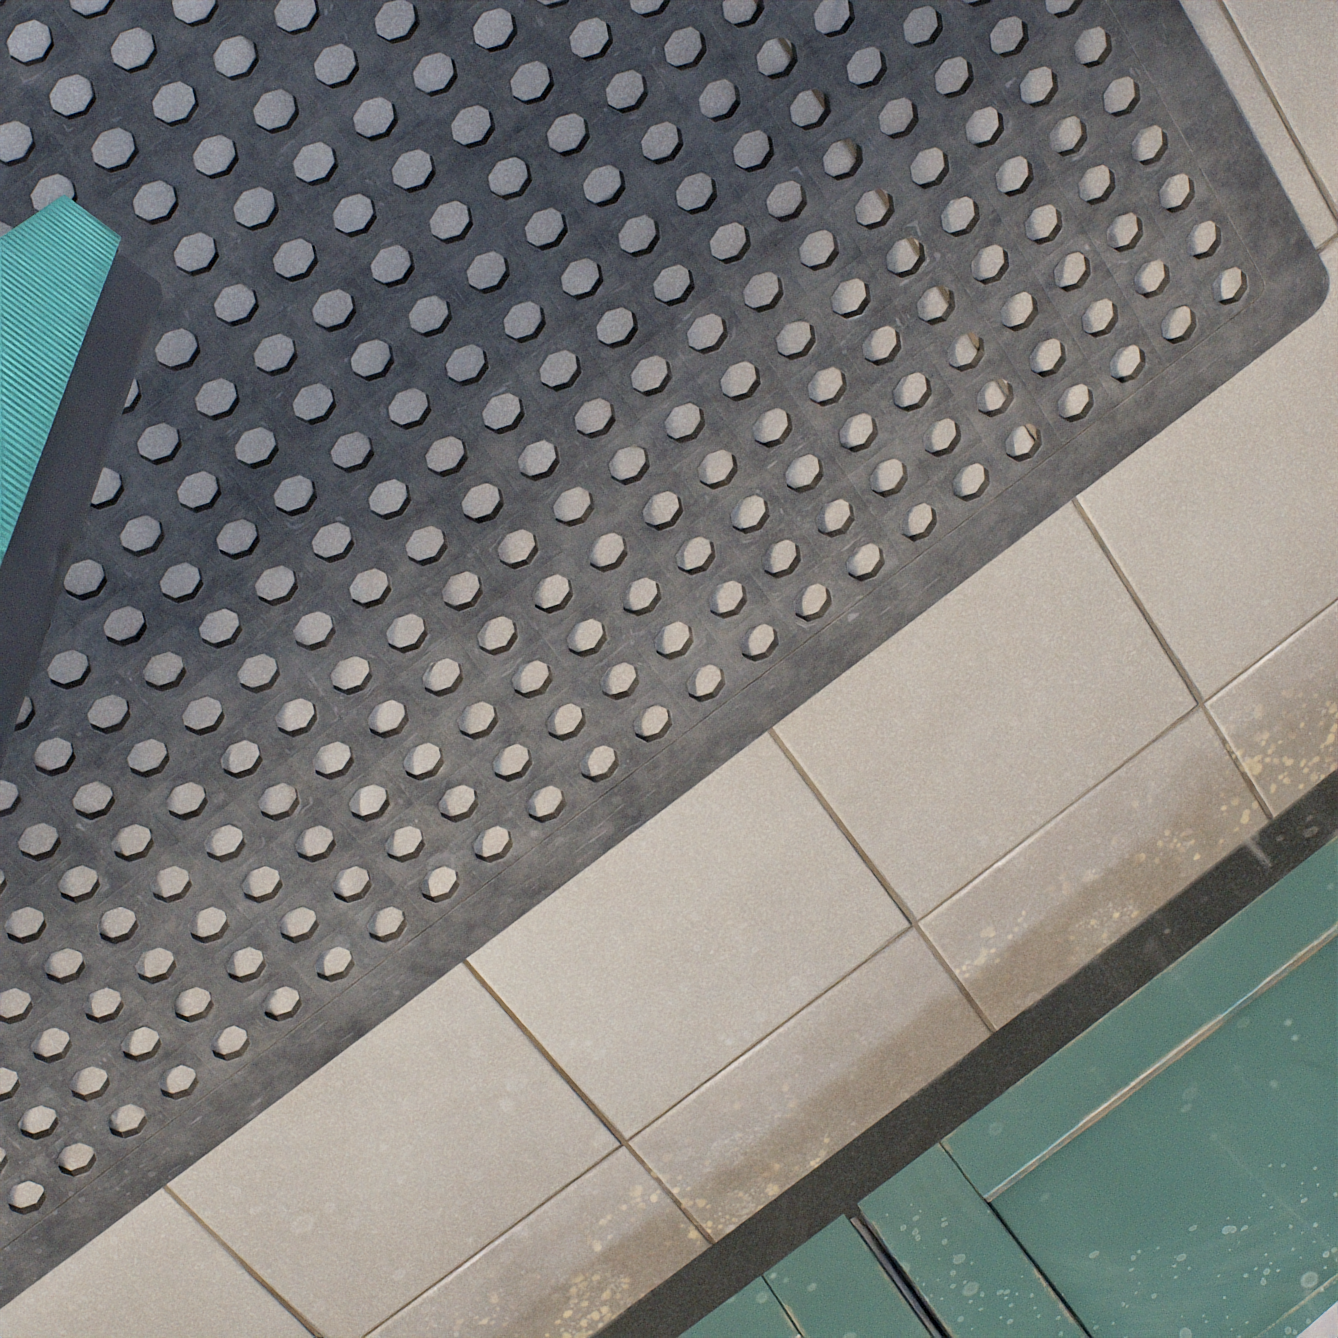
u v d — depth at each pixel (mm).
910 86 1678
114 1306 1855
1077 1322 1722
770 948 1902
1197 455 1853
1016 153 1716
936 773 1888
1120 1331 1708
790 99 1658
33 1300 1833
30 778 1679
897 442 1771
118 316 95
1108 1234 1756
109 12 1515
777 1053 1938
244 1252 1869
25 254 93
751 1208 1985
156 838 1720
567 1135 1911
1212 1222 1726
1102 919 1980
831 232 1700
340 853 1764
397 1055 1844
